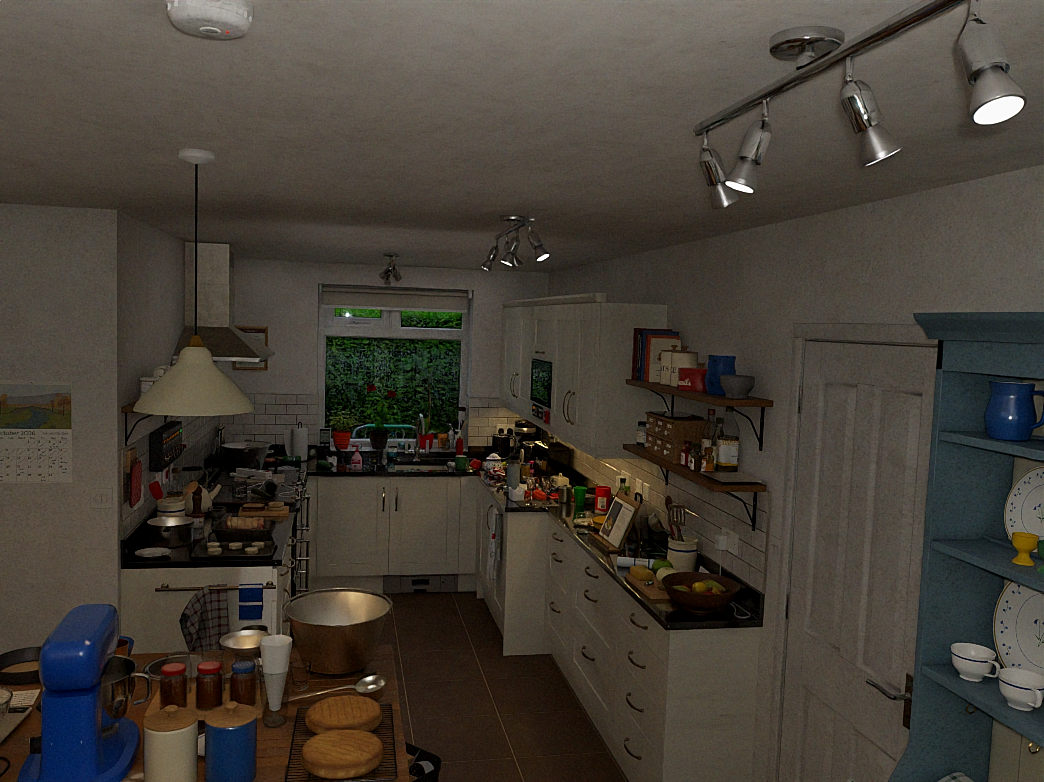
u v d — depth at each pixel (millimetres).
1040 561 1877
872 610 2570
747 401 3249
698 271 3994
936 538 2046
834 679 2755
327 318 6900
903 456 2441
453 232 4048
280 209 3397
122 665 2238
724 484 3280
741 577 3485
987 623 2093
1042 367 1721
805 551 2941
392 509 6287
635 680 3639
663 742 3313
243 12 1143
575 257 5288
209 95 1650
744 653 3336
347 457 6387
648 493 4544
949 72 1346
